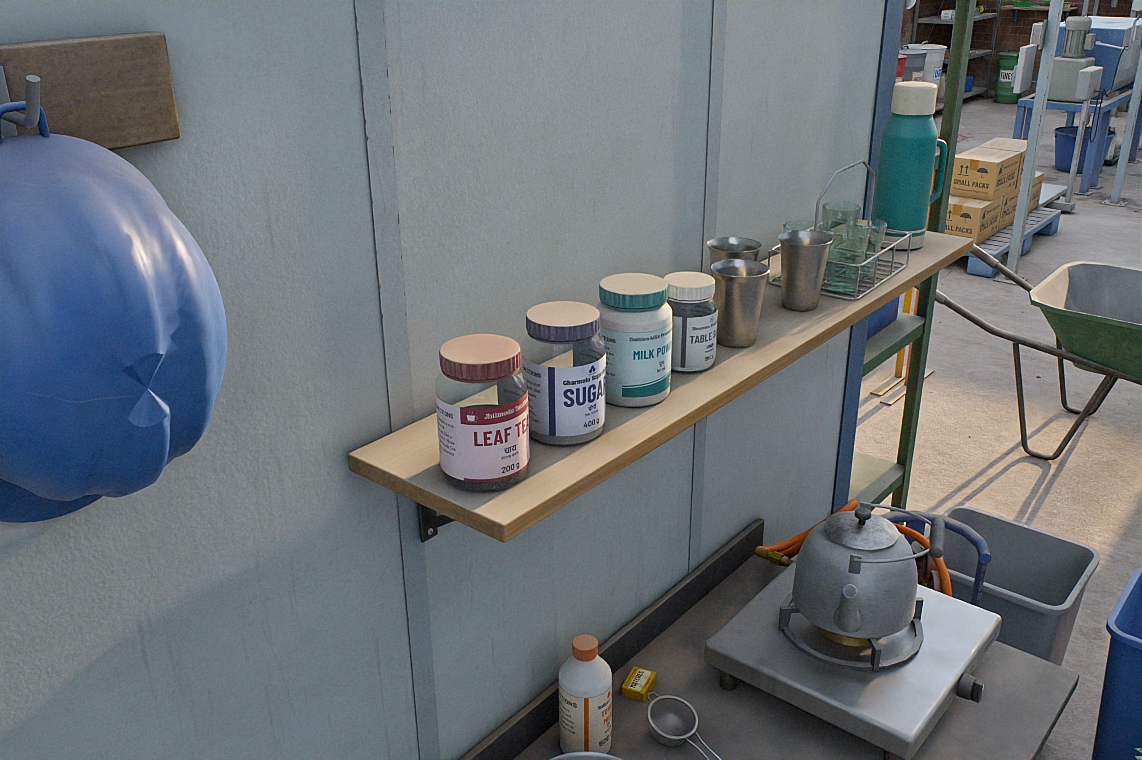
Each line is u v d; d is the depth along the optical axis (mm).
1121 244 6255
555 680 1479
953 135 2288
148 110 782
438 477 1001
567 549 1418
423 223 1060
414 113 1014
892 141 1617
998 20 11195
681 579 1705
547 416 1042
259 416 960
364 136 974
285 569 1031
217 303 726
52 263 628
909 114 1597
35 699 855
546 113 1163
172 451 732
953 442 3900
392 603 1168
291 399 984
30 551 820
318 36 907
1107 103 7272
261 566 1007
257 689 1042
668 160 1373
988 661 1593
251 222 902
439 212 1073
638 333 1102
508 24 1083
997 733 1451
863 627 1439
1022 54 7372
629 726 1471
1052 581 2379
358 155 974
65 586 851
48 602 843
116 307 643
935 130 1614
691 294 1188
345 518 1078
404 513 1143
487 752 1362
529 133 1150
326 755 1146
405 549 1159
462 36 1037
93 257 639
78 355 635
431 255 1080
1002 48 11258
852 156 1809
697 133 1411
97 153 721
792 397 1865
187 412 720
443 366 943
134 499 880
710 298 1205
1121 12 10431
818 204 1434
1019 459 3772
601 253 1309
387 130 990
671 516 1625
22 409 639
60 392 639
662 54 1305
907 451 2593
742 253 1344
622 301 1097
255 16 856
